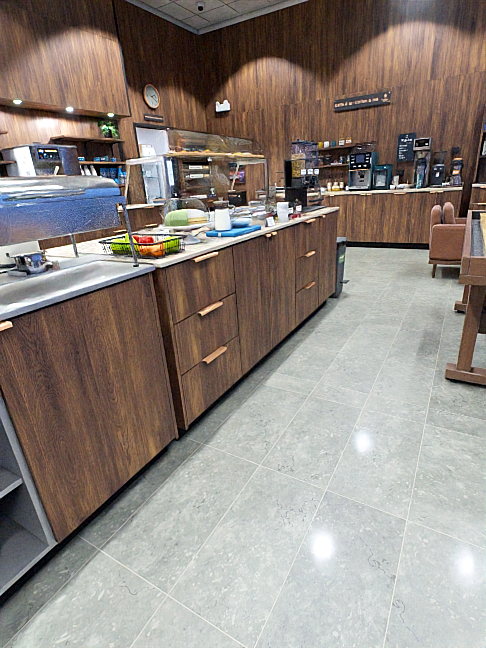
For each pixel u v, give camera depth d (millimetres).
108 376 1248
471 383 2083
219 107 6956
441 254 3942
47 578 1178
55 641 1012
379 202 5643
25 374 997
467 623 992
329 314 3248
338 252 3480
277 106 6480
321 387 2139
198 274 1606
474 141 5270
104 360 1224
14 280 1085
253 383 2228
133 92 5668
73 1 4324
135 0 5473
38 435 1055
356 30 5509
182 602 1086
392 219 5635
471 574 1110
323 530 1278
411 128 5596
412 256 5205
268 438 1748
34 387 1024
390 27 5293
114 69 4923
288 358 2507
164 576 1161
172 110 6435
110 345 1237
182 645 985
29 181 991
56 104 4317
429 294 3594
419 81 5345
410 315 3108
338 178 6390
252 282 2045
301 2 5740
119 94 5043
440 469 1504
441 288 3749
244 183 7315
